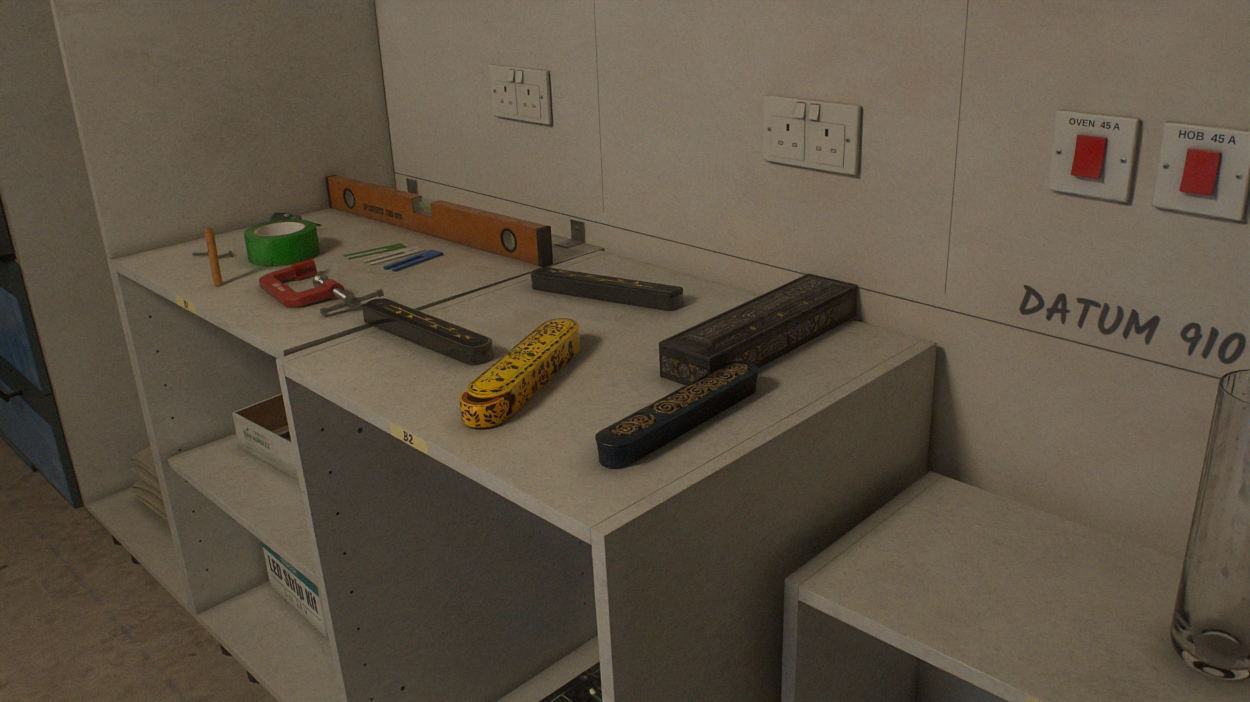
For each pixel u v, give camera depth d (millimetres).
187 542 1915
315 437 1353
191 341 1827
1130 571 1072
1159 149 1033
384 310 1368
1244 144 967
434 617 1581
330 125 1935
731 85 1397
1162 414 1109
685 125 1477
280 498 1702
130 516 2303
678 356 1177
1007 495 1276
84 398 2302
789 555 1142
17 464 2905
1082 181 1087
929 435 1317
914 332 1304
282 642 1879
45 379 2251
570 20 1580
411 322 1329
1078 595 1038
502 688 1729
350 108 1956
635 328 1351
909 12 1183
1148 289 1081
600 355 1274
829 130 1292
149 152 1713
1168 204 1032
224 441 1899
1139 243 1074
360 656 1496
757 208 1427
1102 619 1002
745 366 1153
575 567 1786
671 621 1013
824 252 1368
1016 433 1243
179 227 1780
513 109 1720
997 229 1184
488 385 1117
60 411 2276
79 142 2165
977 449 1288
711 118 1439
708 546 1026
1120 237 1087
